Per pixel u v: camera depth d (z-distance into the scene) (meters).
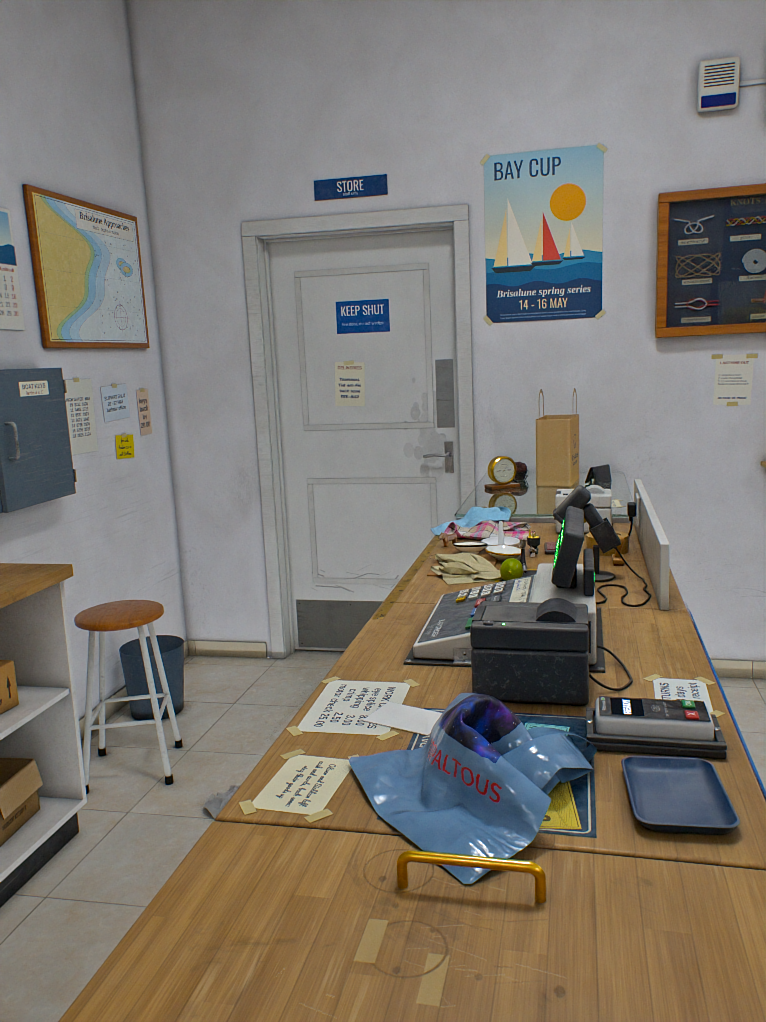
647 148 3.520
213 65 3.839
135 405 3.906
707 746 1.190
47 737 2.739
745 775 1.145
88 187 3.556
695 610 3.815
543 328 3.735
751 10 3.359
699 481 3.711
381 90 3.703
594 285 3.657
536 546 2.408
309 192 3.848
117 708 3.735
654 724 1.215
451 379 3.969
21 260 3.131
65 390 3.199
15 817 2.580
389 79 3.688
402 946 0.843
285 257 4.035
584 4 3.477
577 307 3.687
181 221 4.001
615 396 3.722
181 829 2.772
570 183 3.603
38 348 3.221
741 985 0.780
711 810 1.056
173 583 4.260
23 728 2.752
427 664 1.586
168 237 4.029
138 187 3.951
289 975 0.812
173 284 4.066
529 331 3.750
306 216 3.871
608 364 3.704
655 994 0.772
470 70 3.612
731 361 3.595
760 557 3.715
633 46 3.466
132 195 3.898
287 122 3.814
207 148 3.912
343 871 0.967
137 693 3.587
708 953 0.820
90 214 3.528
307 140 3.809
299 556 4.297
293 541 4.289
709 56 3.416
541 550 2.453
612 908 0.887
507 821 1.010
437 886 0.933
